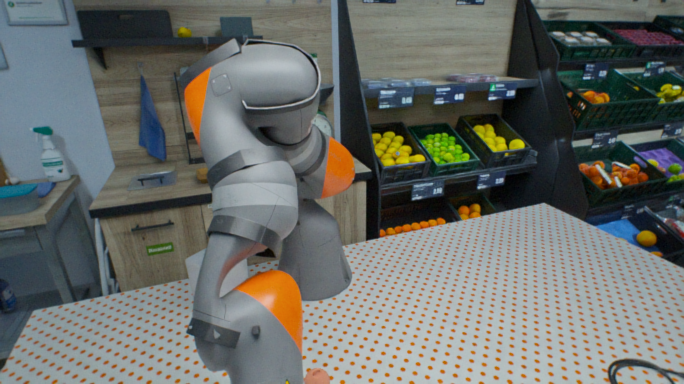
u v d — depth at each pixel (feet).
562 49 7.421
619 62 8.019
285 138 2.426
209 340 1.664
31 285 6.921
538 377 2.761
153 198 5.315
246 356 1.717
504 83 7.607
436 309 3.466
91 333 3.222
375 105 7.841
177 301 3.610
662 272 3.938
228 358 1.707
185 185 5.764
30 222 4.979
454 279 3.885
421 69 7.907
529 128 8.313
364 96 6.693
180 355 2.994
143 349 3.054
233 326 1.720
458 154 7.702
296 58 2.023
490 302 3.545
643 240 8.006
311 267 3.545
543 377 2.760
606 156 8.783
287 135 2.388
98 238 5.239
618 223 8.518
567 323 3.271
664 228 7.926
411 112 8.191
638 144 8.886
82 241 6.708
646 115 7.910
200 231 5.705
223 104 1.979
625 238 8.195
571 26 8.662
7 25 5.503
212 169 1.924
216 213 1.904
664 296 3.579
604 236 4.655
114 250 5.363
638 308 3.430
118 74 6.164
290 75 1.978
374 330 3.230
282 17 6.715
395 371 2.832
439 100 7.248
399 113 8.099
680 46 8.434
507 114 8.867
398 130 7.982
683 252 7.633
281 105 2.033
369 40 7.306
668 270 3.969
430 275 3.955
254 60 1.958
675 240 7.759
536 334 3.158
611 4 9.016
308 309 3.488
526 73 8.162
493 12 8.006
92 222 6.903
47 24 5.643
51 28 5.697
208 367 1.745
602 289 3.695
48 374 2.825
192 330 1.722
